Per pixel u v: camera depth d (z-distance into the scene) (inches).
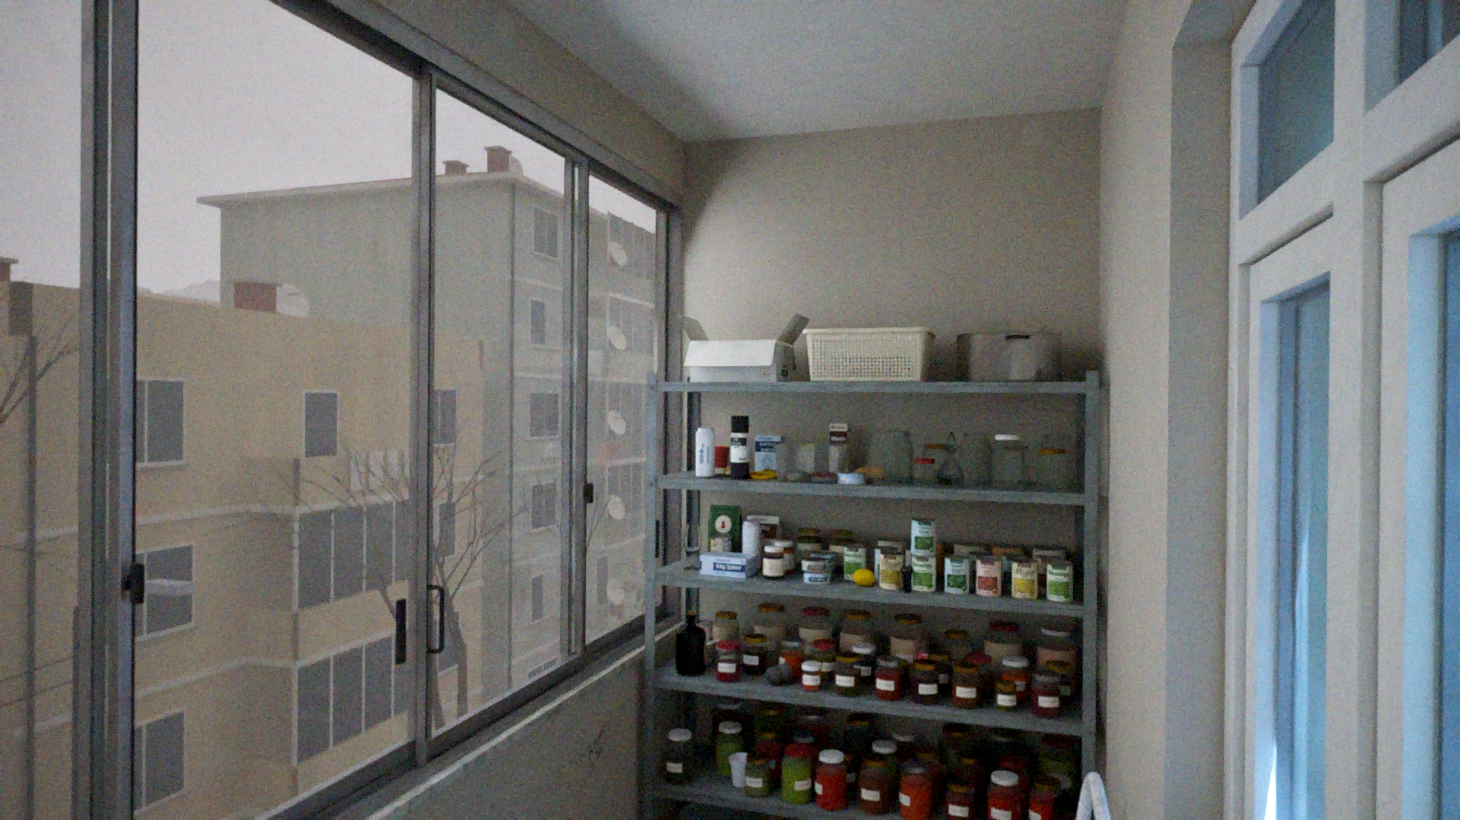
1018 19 91.62
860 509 127.80
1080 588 113.13
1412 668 34.48
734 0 87.88
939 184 124.38
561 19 92.56
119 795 52.09
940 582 116.22
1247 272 58.47
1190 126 61.78
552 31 95.57
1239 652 58.63
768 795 117.11
